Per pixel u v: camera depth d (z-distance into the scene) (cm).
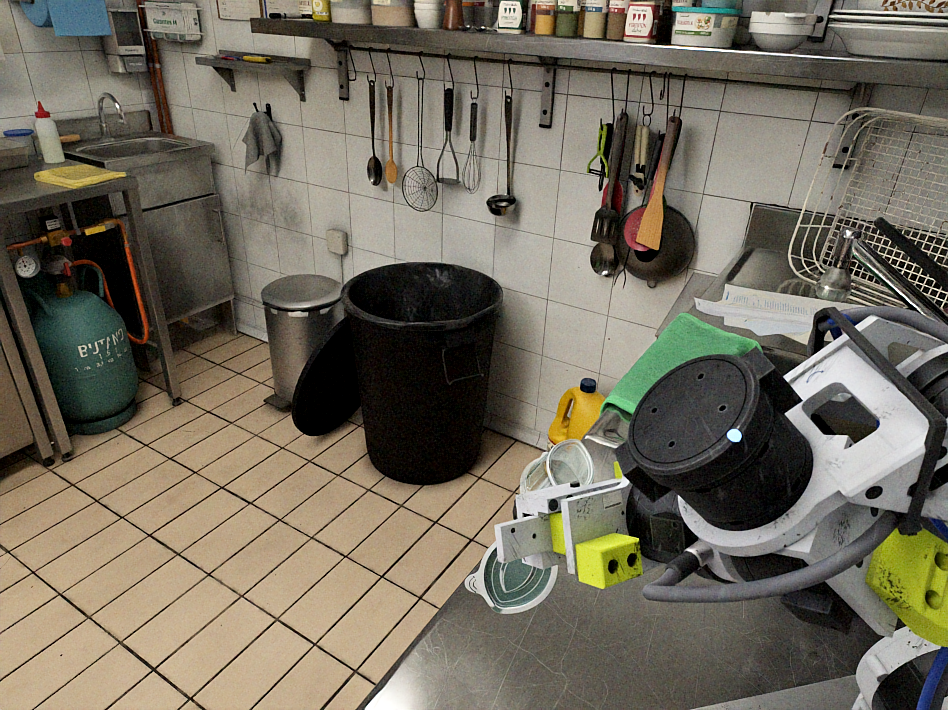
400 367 183.5
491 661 58.3
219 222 262.9
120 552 179.0
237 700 142.8
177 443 222.8
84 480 204.5
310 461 217.1
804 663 59.3
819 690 55.2
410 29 162.4
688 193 169.3
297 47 219.0
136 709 140.2
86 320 209.4
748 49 129.8
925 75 112.7
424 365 182.5
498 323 219.7
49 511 191.9
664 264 170.8
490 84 186.9
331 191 236.9
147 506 195.2
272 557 179.3
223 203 272.6
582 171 182.5
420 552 182.9
